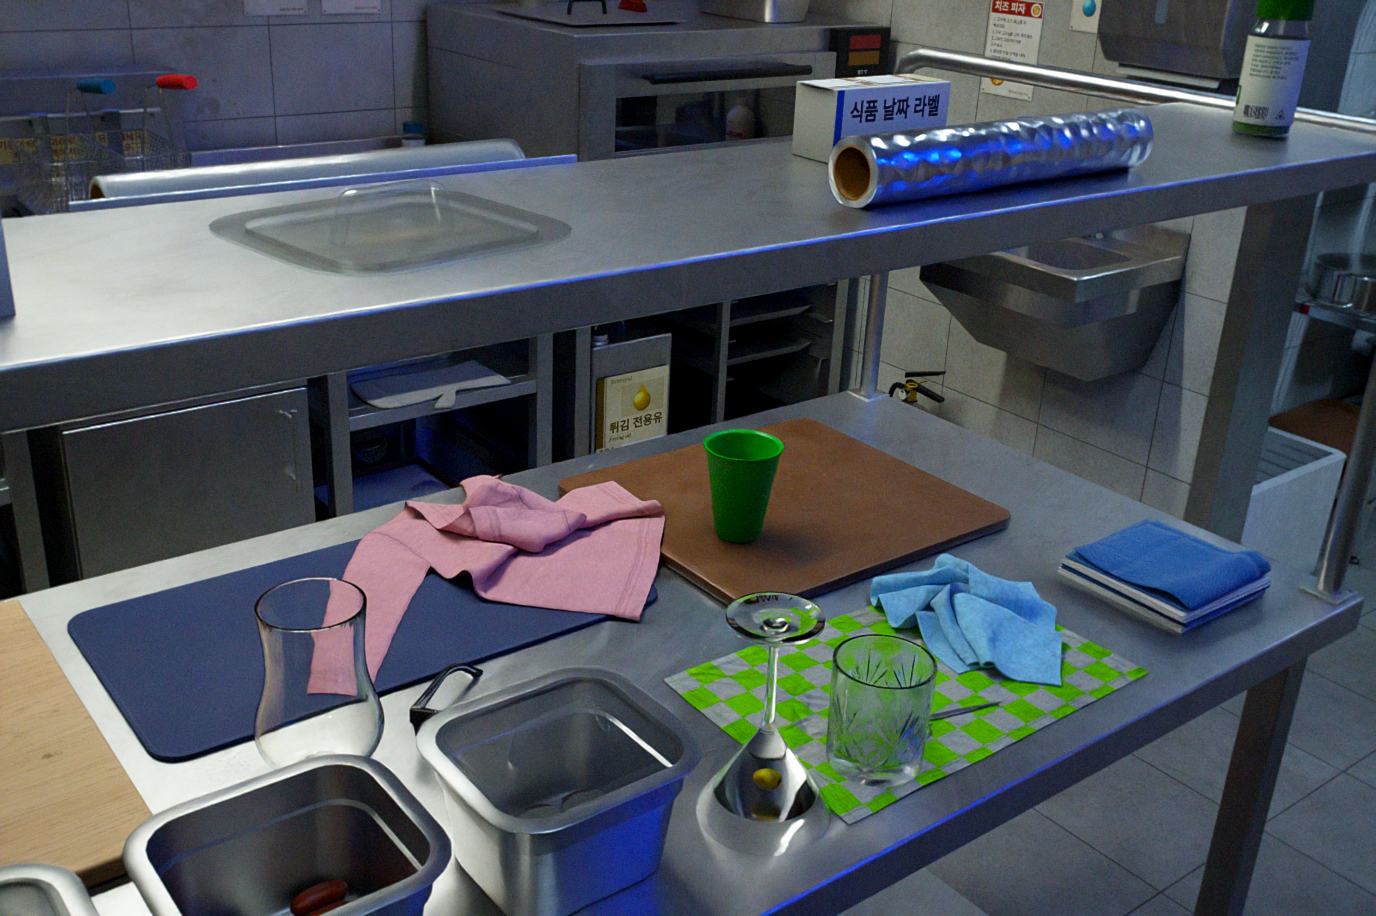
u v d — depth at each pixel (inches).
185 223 31.18
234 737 43.90
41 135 105.32
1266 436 136.60
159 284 26.71
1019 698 48.32
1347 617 56.08
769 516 60.05
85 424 94.10
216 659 48.10
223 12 117.37
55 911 32.35
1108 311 106.55
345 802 37.07
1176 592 53.40
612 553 56.73
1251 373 110.05
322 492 122.39
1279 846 96.02
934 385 135.69
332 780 36.87
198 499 101.07
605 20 117.83
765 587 54.01
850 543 57.94
